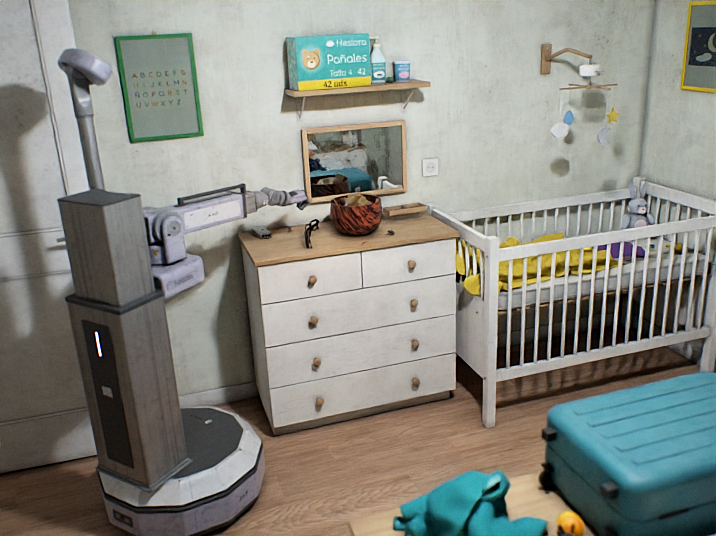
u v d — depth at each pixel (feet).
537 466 9.186
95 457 9.837
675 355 11.936
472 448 9.633
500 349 12.443
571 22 11.049
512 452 9.504
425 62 10.486
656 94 11.679
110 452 7.936
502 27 10.706
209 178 9.990
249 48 9.624
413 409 10.663
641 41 11.556
